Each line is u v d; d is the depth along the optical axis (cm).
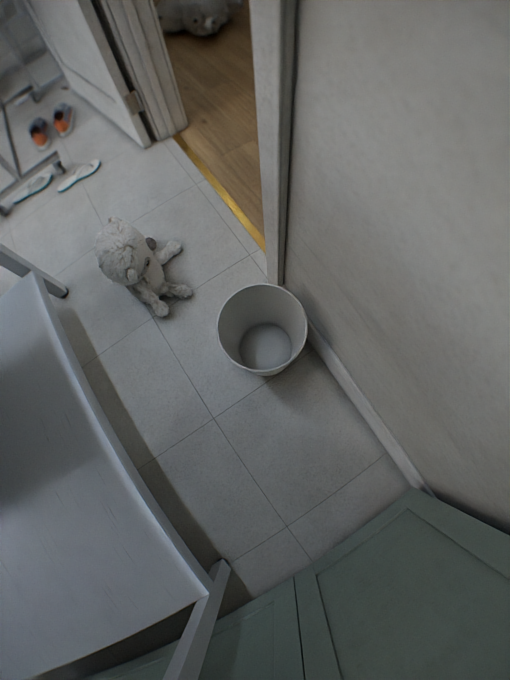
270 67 31.1
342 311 66.9
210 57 145.5
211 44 149.4
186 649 46.5
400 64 19.9
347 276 54.6
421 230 31.4
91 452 75.8
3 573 66.2
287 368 104.9
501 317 27.8
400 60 19.7
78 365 85.9
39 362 81.2
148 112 112.1
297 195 52.0
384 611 47.7
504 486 43.7
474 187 22.2
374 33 19.5
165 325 108.2
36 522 70.7
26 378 80.1
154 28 80.7
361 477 96.8
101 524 71.4
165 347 106.4
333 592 63.1
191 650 46.5
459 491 63.3
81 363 105.0
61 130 127.6
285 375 104.4
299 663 44.8
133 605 66.4
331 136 34.1
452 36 14.9
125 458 78.9
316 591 66.2
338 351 87.6
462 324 34.2
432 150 23.5
